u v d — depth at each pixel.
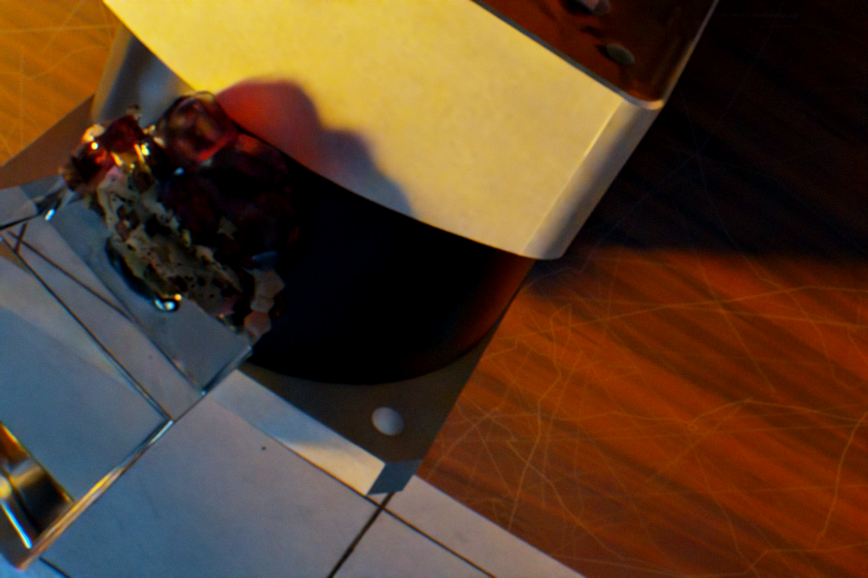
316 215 0.186
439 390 0.222
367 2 0.164
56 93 0.295
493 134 0.170
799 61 0.250
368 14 0.165
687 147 0.264
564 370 0.300
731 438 0.299
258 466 1.465
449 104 0.169
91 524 1.606
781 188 0.264
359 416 0.208
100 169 0.183
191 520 1.546
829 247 0.268
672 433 0.302
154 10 0.172
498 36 0.163
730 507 0.309
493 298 0.218
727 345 0.286
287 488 1.471
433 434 0.214
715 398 0.294
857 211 0.263
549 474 0.317
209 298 0.177
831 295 0.274
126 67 0.194
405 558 1.483
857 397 0.285
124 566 1.633
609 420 0.304
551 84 0.164
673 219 0.273
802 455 0.296
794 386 0.287
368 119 0.173
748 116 0.258
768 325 0.281
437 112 0.170
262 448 1.448
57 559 1.668
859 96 0.251
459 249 0.197
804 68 0.251
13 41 0.290
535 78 0.164
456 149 0.172
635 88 0.165
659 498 0.313
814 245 0.269
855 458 0.294
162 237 0.174
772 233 0.270
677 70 0.174
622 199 0.274
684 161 0.266
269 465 1.459
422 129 0.172
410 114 0.171
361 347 0.206
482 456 0.319
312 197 0.184
